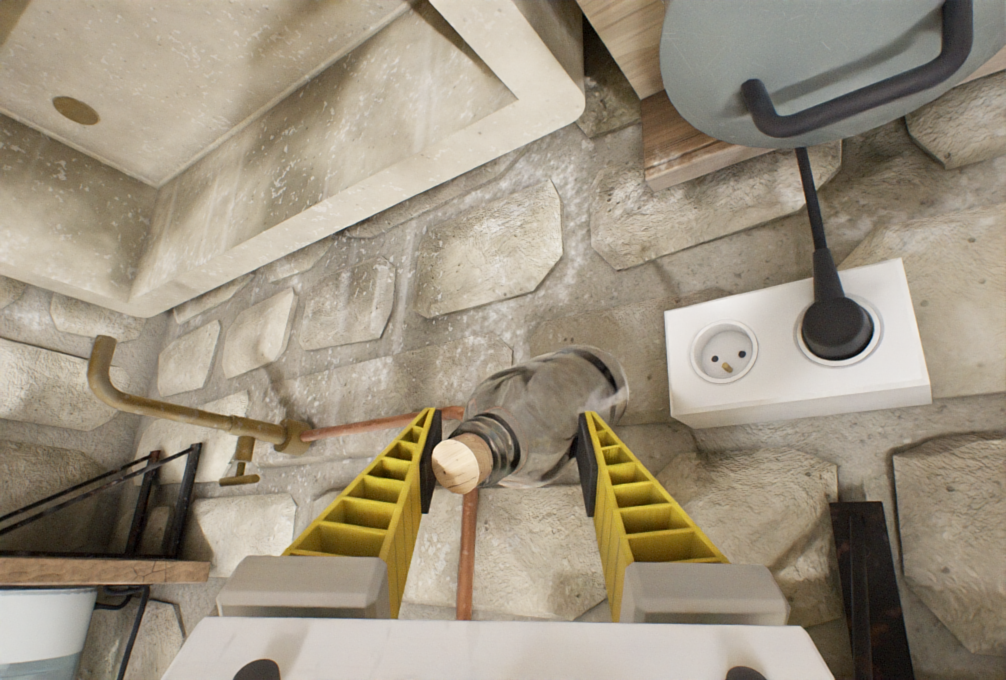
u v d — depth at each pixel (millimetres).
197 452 881
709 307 412
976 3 231
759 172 486
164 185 1100
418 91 665
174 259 960
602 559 140
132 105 915
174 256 964
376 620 89
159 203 1087
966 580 332
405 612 585
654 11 440
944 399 376
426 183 681
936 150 415
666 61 273
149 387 1129
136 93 891
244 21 765
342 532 120
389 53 731
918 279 392
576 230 604
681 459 457
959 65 221
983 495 336
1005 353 353
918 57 255
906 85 227
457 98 616
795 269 458
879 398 353
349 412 714
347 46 797
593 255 581
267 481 798
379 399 689
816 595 376
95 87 882
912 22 238
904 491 364
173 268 951
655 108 508
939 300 381
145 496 938
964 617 328
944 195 411
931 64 223
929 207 415
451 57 645
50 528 957
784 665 84
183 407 621
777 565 391
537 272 606
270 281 945
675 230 519
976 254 378
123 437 1079
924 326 383
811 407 377
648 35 460
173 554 832
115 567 684
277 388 831
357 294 780
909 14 234
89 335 1057
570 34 549
